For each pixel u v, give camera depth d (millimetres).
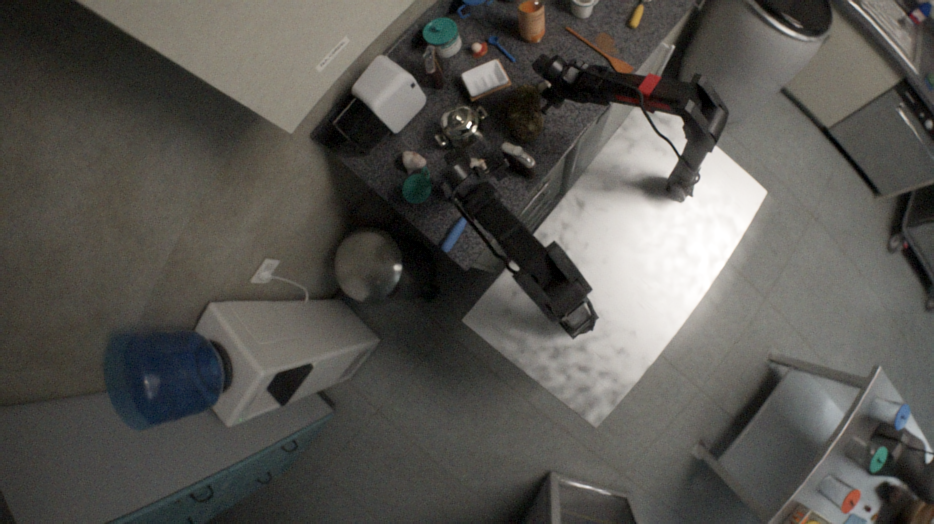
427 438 1895
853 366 1561
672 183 860
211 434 1125
